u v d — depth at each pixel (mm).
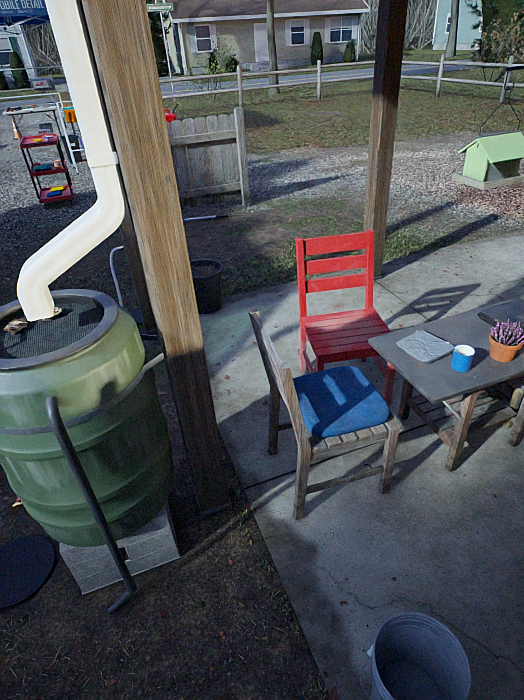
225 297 3831
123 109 1121
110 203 1246
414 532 1952
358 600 1731
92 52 1099
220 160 5589
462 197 5723
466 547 1883
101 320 1467
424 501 2077
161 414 1687
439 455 2294
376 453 2328
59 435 1231
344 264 2570
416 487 2142
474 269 4010
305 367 2921
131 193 1231
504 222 4925
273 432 2270
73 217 5901
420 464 2254
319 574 1823
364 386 2018
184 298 1457
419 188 6132
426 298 3628
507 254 4230
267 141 9667
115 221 1274
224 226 5309
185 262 1393
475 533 1933
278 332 3331
